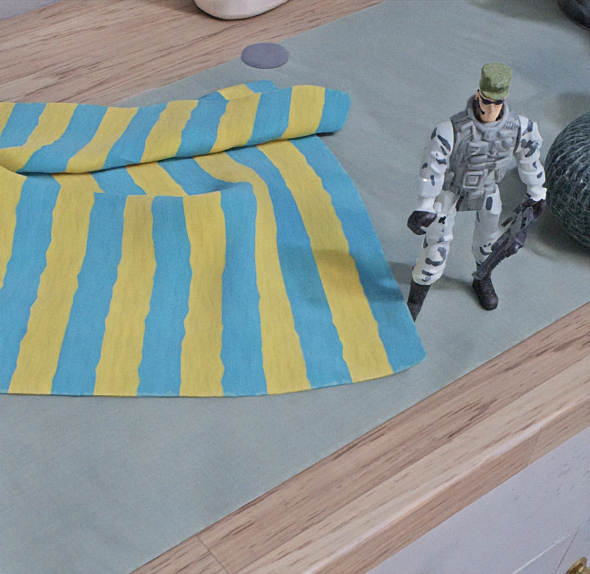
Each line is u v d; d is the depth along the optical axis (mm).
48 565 296
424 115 451
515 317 363
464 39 495
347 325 359
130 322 361
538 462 419
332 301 368
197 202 372
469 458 322
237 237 370
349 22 508
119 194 397
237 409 336
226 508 309
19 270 383
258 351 348
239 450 324
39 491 314
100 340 357
